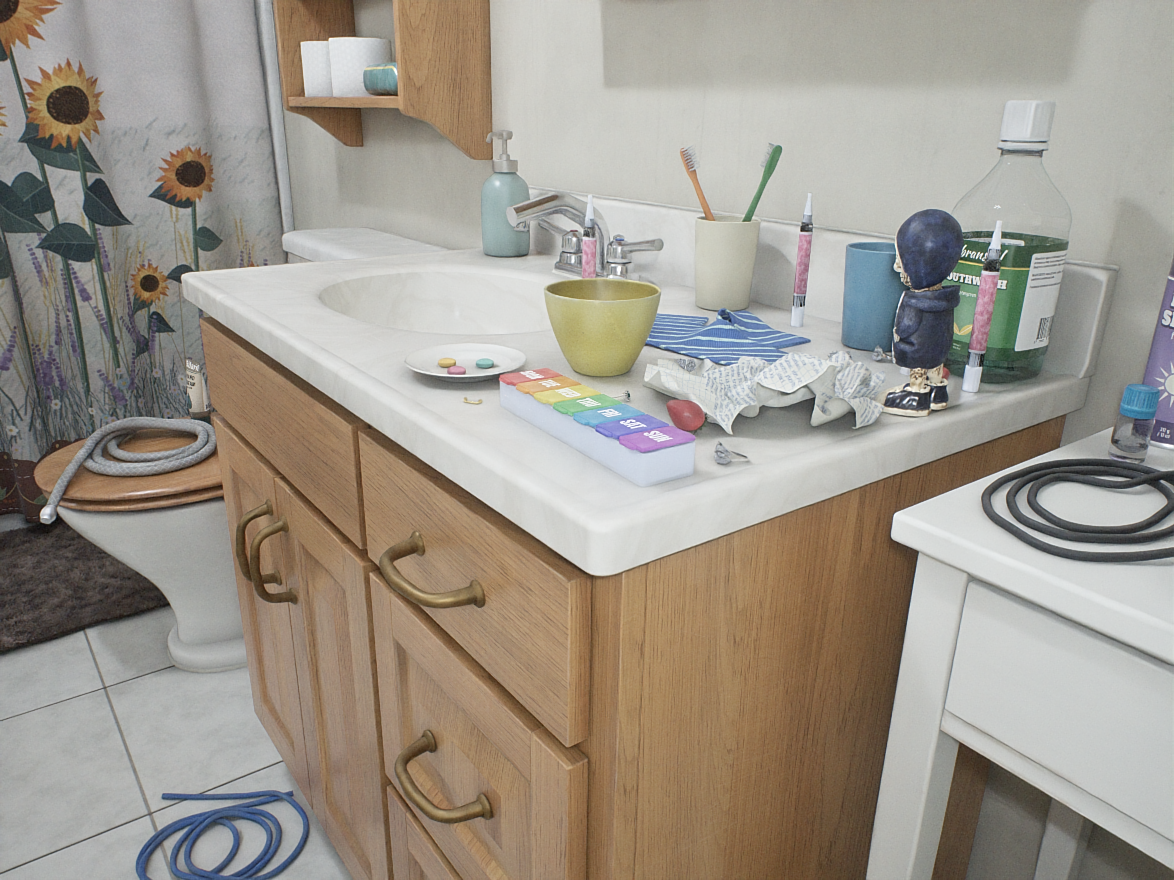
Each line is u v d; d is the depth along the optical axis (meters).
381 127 1.869
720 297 1.004
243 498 1.187
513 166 1.326
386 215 1.935
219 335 1.105
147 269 2.246
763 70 1.027
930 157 0.880
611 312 0.712
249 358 1.013
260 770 1.466
